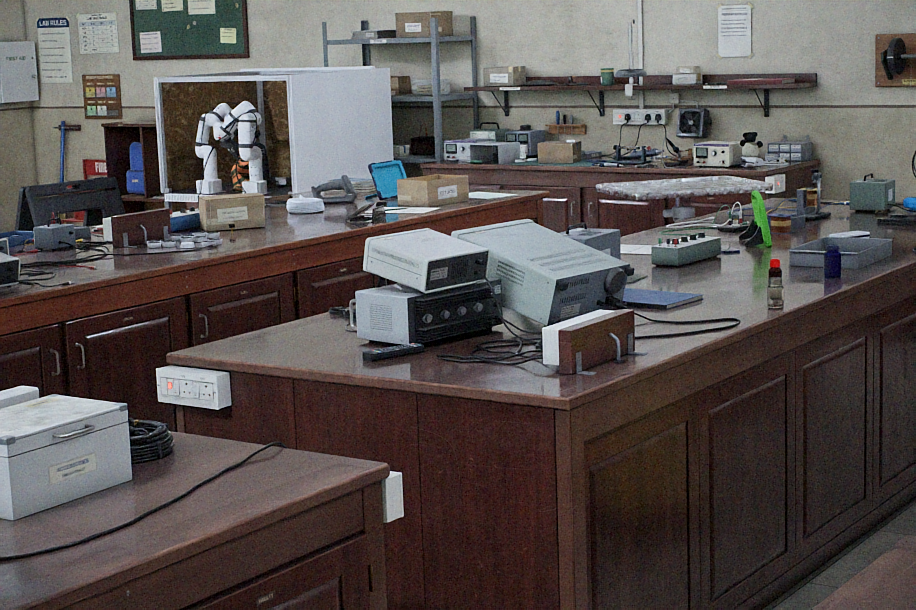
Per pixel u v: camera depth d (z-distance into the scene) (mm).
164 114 10357
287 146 11087
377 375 4100
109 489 3161
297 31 11680
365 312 4502
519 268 4636
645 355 4224
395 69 11260
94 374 5870
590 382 3936
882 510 5597
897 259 5668
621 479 4063
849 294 5149
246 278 6502
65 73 13037
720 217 6998
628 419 4034
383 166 8241
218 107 10230
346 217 7486
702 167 9389
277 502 3035
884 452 5576
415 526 4101
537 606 3932
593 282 4690
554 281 4558
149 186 12279
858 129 9511
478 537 3998
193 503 3048
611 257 4819
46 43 13104
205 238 6798
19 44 12976
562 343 4025
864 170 9529
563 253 4778
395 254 4452
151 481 3207
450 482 4019
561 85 10362
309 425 4243
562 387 3894
